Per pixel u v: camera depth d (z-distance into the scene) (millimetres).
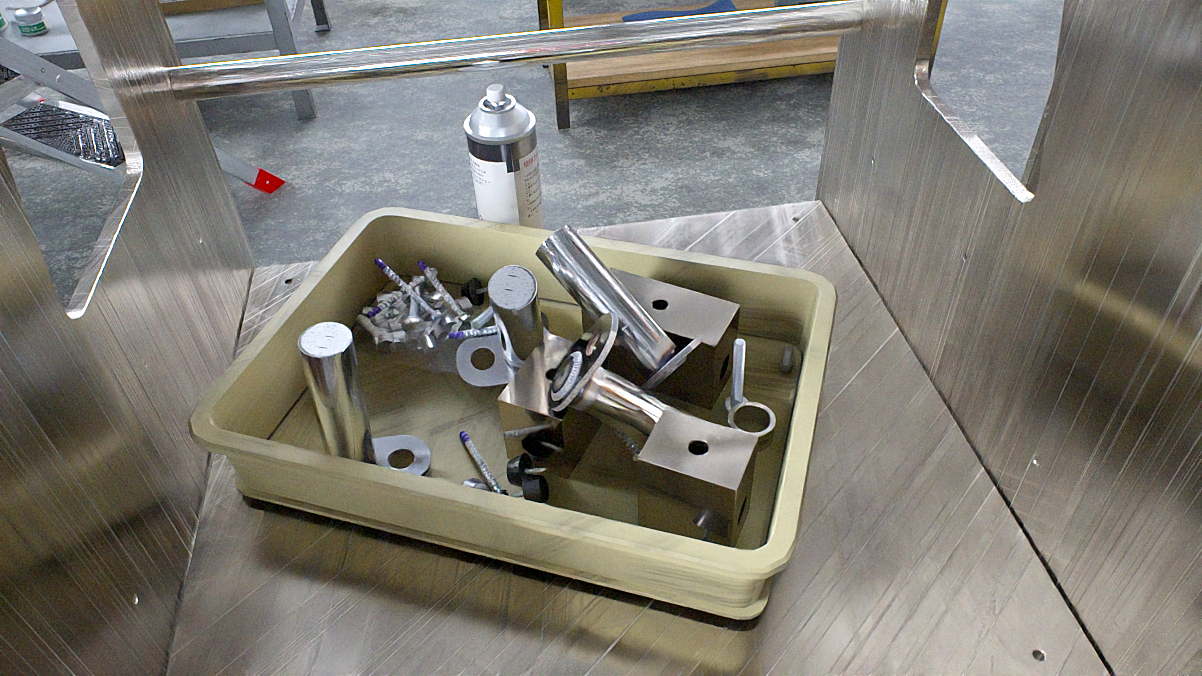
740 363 729
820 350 712
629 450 739
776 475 712
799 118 2175
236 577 675
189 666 623
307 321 789
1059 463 626
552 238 713
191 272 777
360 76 807
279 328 754
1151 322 517
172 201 755
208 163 862
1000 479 709
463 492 618
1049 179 595
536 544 647
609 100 2275
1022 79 2285
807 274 784
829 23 846
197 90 792
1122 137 521
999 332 682
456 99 2306
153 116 737
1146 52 493
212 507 725
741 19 835
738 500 618
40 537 492
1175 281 494
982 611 634
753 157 2049
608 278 714
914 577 656
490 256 869
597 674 609
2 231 494
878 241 883
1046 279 613
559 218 1893
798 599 646
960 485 717
